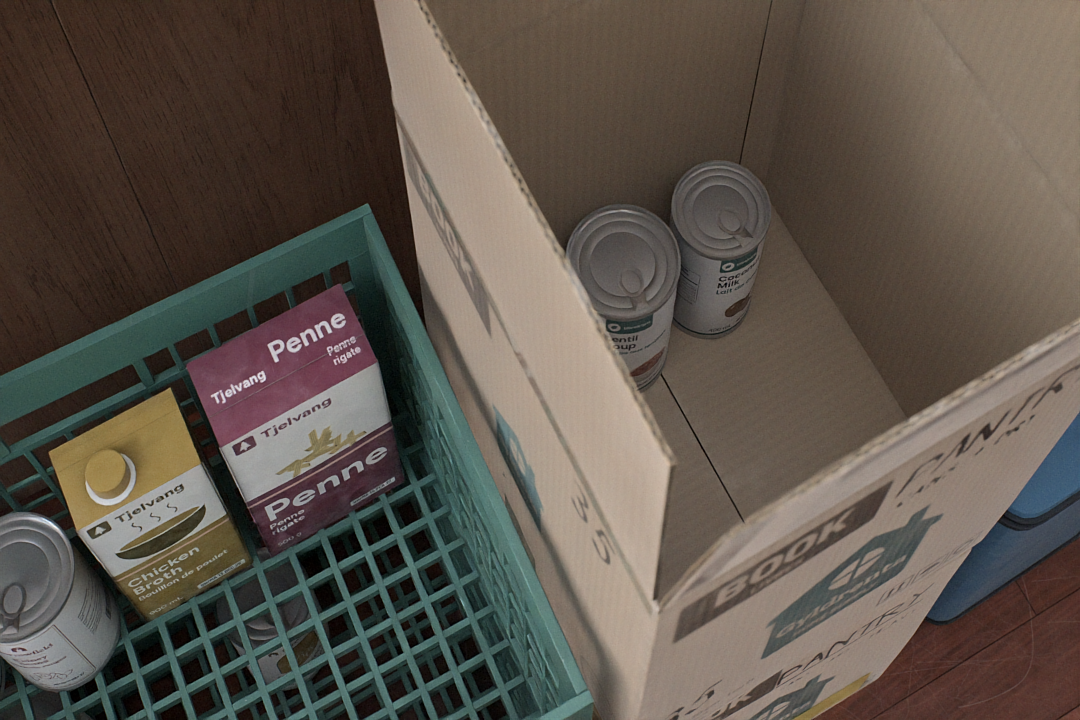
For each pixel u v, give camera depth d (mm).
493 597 1041
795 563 728
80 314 1183
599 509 689
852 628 1002
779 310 1078
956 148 836
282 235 1244
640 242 971
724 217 985
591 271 962
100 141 1037
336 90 1130
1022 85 754
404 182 1278
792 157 1051
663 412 1041
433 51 618
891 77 874
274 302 1319
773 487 1016
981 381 533
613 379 549
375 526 1350
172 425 921
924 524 838
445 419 907
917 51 835
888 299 996
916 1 816
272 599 1056
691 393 1048
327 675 1288
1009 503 939
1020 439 796
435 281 893
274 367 924
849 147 962
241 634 1045
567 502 760
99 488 887
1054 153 750
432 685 1030
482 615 1053
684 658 761
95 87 993
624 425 562
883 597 959
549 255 567
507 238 633
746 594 721
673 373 1055
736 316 1052
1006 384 593
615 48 863
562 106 881
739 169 1000
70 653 980
